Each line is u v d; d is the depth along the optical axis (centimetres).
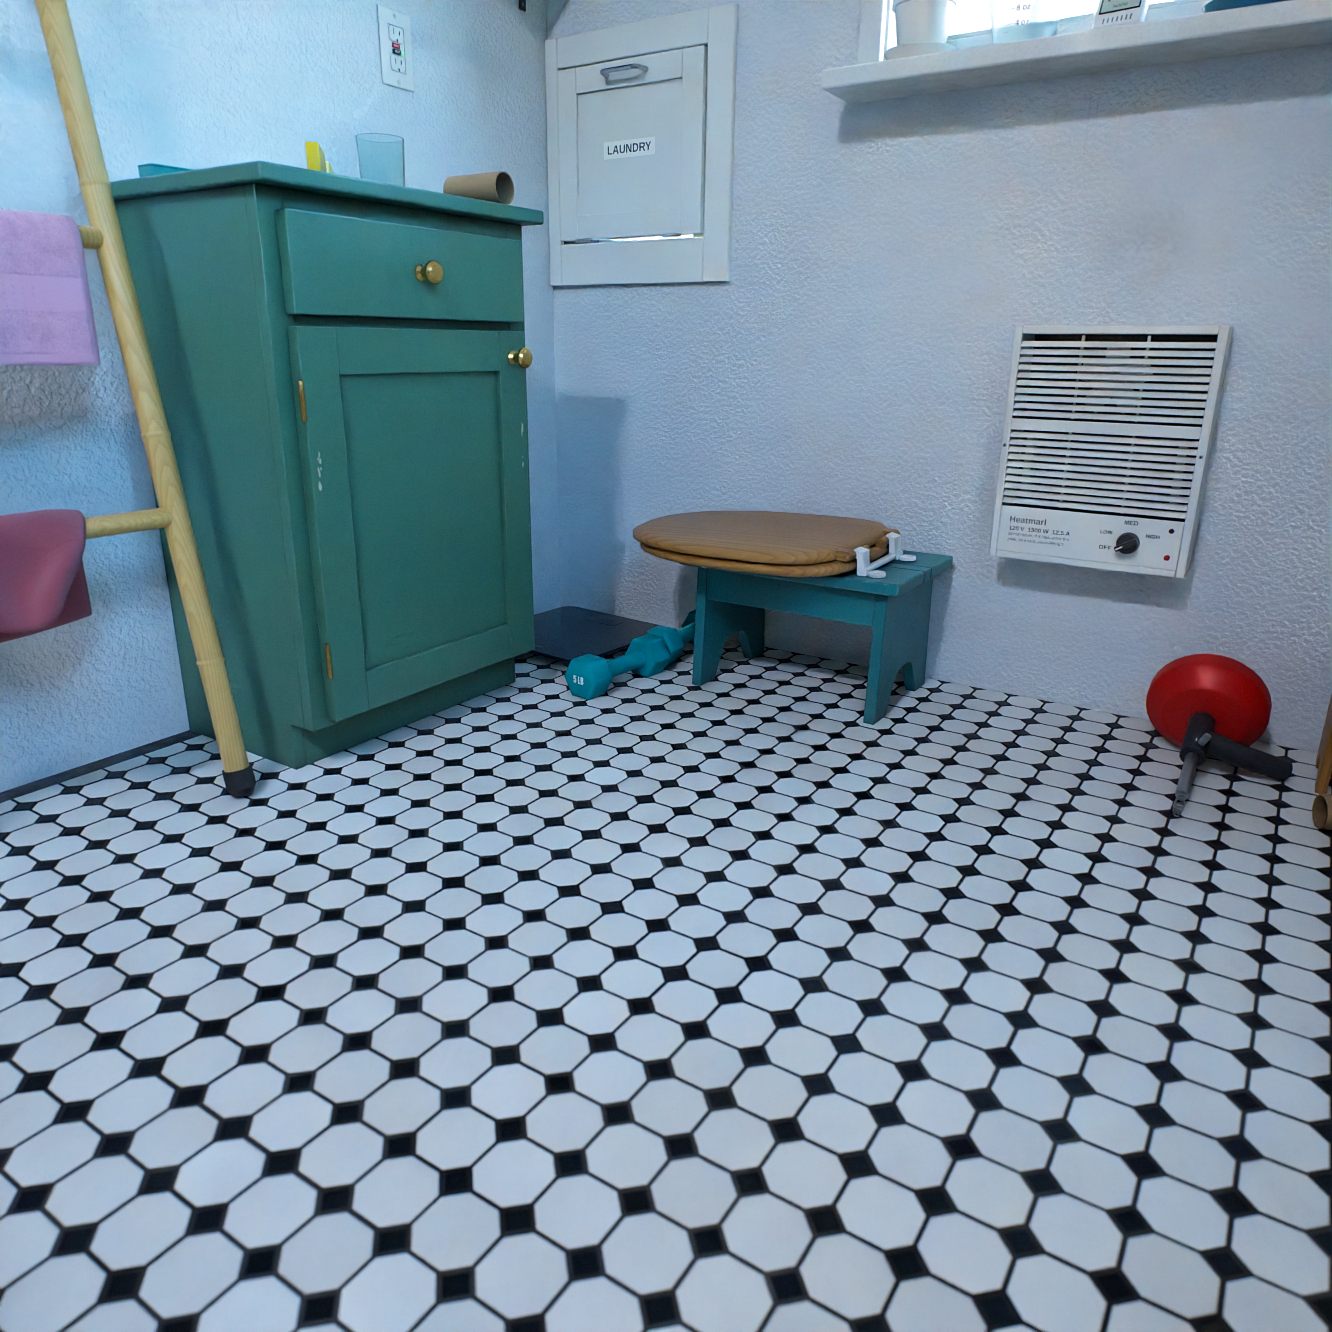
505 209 142.6
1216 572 150.7
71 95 111.1
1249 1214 69.4
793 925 103.4
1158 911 106.7
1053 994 92.8
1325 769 134.2
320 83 152.2
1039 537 155.3
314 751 141.6
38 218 107.9
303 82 149.8
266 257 116.3
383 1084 80.6
